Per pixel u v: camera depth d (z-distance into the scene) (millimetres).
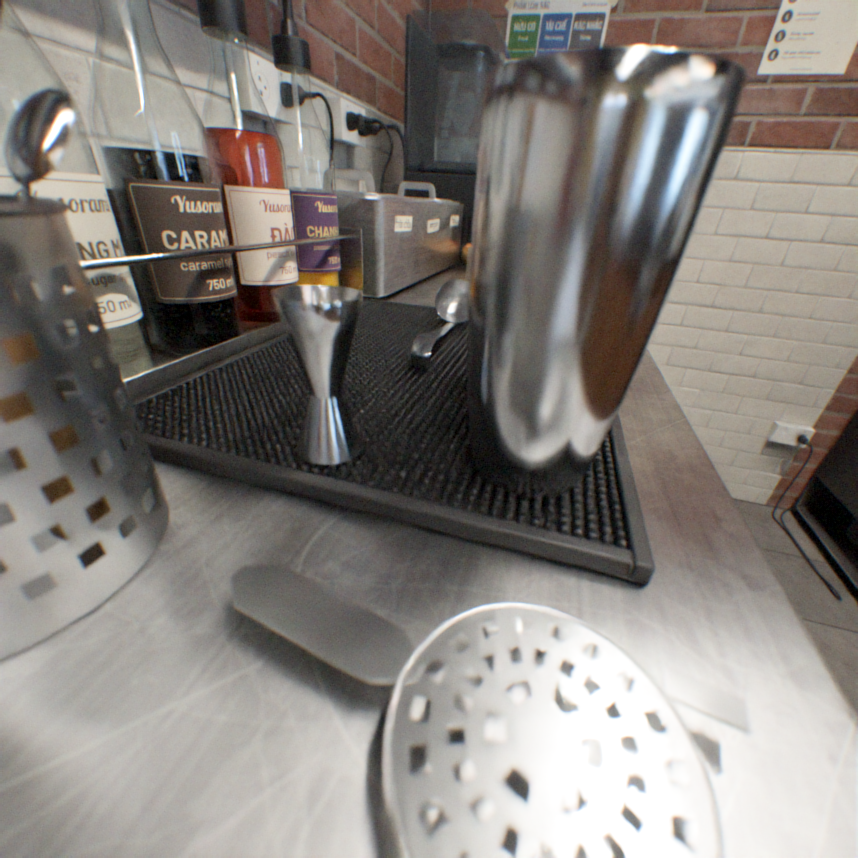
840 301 1329
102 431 138
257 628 144
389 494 197
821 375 1442
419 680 119
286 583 145
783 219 1273
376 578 166
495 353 167
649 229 130
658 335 1529
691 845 92
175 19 531
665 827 94
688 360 1541
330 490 199
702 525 208
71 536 132
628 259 134
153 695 123
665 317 1495
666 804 98
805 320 1379
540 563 179
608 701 118
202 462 216
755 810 108
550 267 139
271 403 276
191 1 547
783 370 1468
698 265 1391
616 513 195
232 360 337
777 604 168
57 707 119
